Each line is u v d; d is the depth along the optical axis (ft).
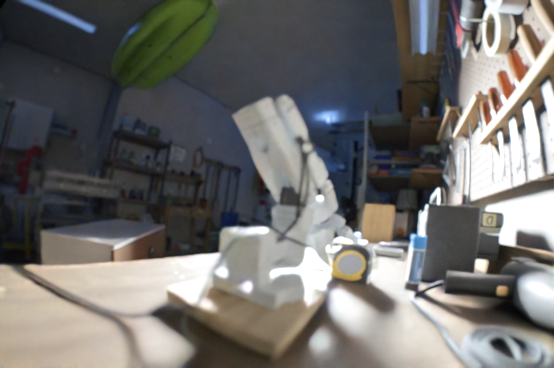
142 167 7.521
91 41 5.732
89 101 8.227
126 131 6.701
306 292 0.770
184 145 10.797
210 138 12.376
